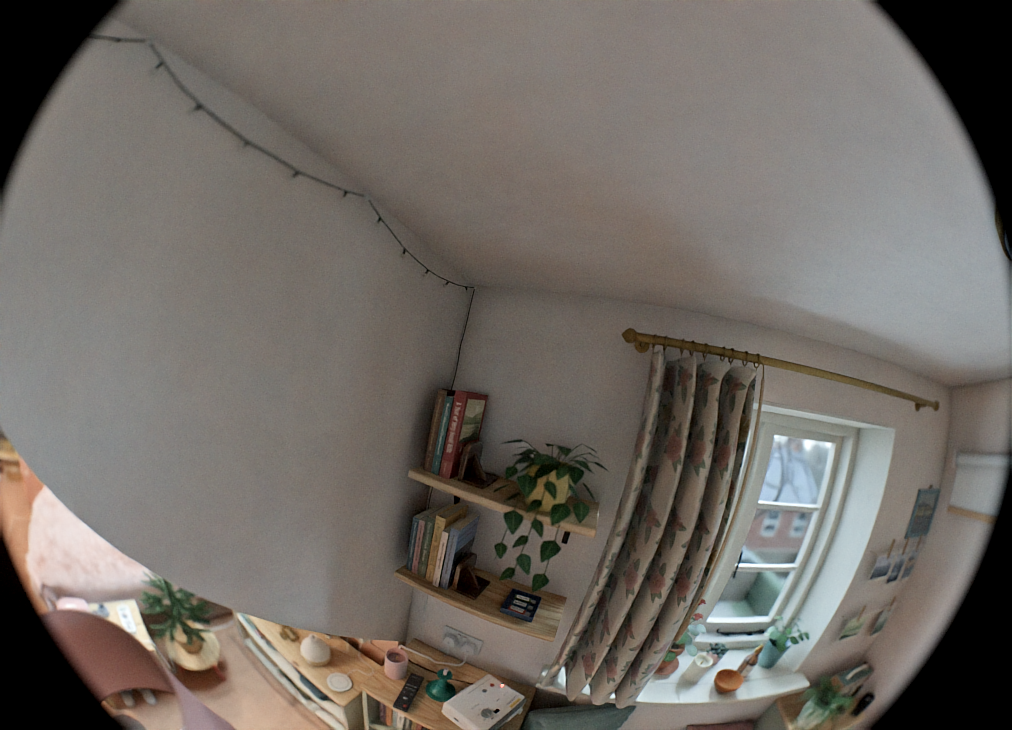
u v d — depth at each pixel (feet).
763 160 0.646
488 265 2.496
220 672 1.527
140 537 0.499
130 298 0.529
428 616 2.720
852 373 1.567
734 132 0.608
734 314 2.062
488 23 0.488
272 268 1.161
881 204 0.375
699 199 1.028
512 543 2.570
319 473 1.615
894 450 1.126
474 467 2.454
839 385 1.633
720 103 0.529
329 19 0.410
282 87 0.671
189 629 1.503
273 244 1.131
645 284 2.103
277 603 1.194
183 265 0.732
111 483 0.425
